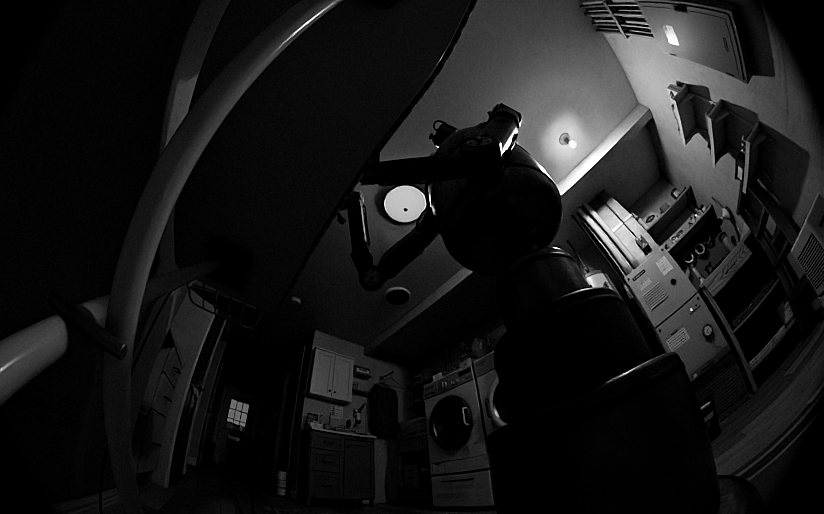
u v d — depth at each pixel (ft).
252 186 1.361
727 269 2.427
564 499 0.527
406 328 10.170
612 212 5.909
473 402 6.421
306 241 1.693
